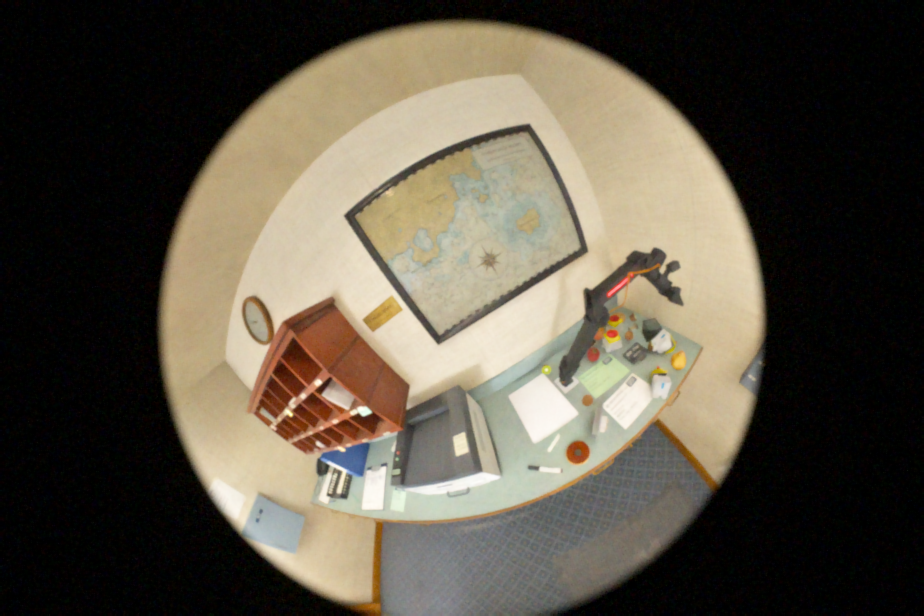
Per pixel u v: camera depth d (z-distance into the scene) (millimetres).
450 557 504
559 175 422
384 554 541
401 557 522
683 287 278
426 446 531
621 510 325
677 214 180
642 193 266
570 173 440
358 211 412
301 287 492
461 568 400
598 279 675
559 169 433
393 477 421
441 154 368
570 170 433
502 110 300
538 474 402
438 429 589
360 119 240
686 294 272
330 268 493
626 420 347
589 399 487
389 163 373
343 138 275
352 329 594
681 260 247
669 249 282
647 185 225
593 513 430
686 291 268
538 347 789
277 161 161
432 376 767
